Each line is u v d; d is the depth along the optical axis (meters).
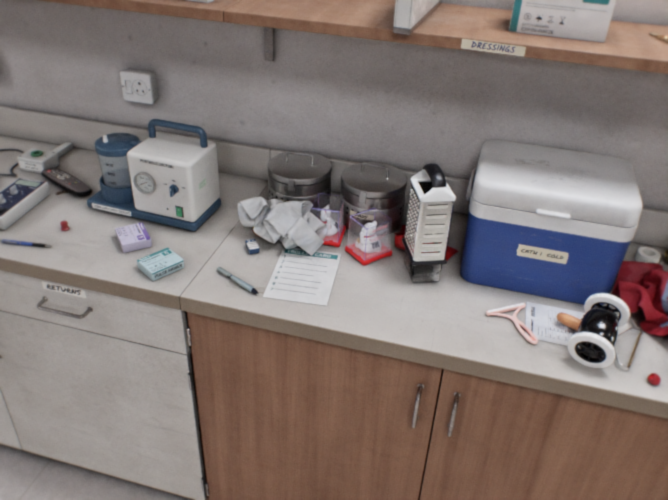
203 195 1.642
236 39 1.714
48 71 1.937
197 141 1.645
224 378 1.569
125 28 1.788
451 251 1.605
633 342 1.358
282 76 1.734
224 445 1.717
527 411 1.353
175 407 1.687
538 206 1.354
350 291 1.470
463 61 1.579
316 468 1.659
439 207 1.384
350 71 1.673
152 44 1.791
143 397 1.703
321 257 1.577
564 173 1.412
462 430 1.437
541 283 1.457
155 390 1.672
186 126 1.600
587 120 1.572
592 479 1.406
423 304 1.440
